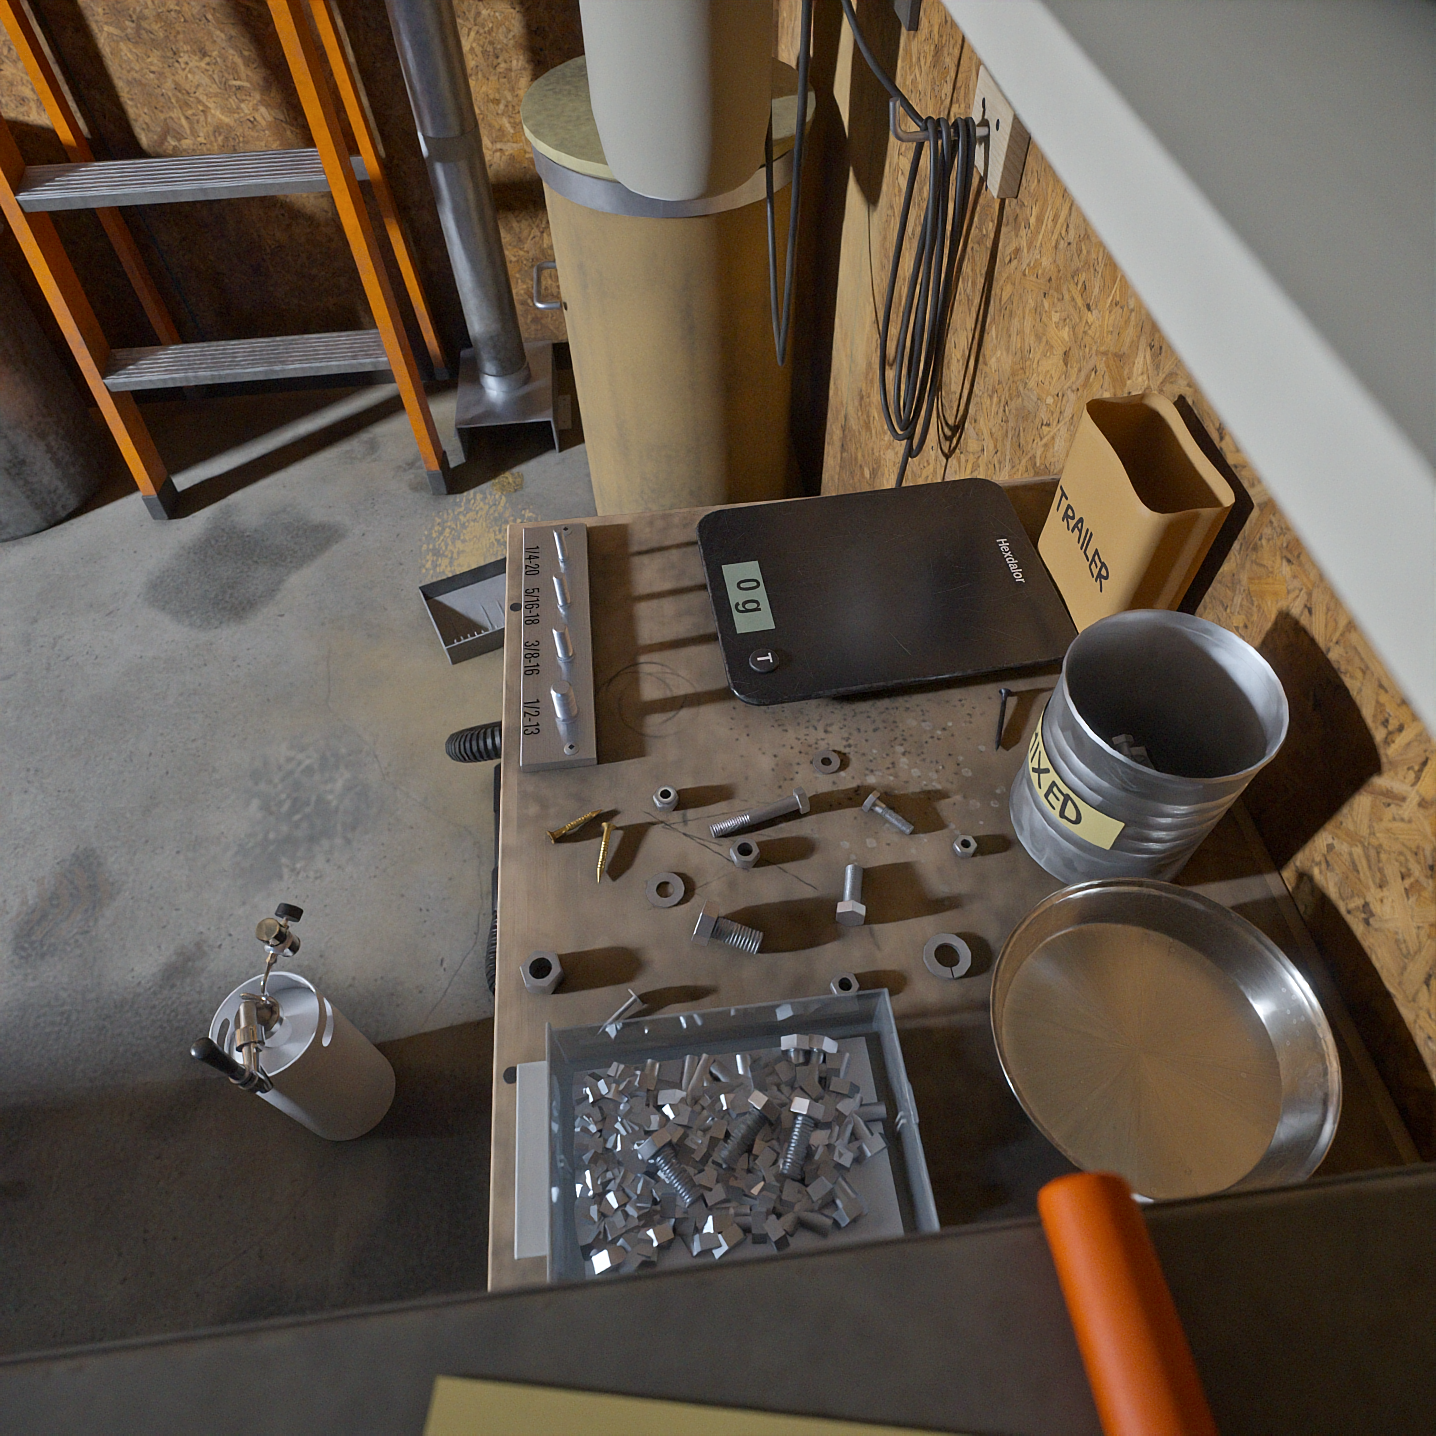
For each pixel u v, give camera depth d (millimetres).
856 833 537
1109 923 490
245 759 1610
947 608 610
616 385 1525
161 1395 159
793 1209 413
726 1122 432
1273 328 124
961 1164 436
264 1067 1069
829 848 532
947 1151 439
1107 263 639
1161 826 451
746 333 1459
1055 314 725
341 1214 1205
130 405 1829
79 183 1533
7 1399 159
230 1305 1148
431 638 1762
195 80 1699
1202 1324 163
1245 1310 164
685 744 574
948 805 547
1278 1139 427
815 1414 157
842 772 561
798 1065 446
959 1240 172
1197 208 138
